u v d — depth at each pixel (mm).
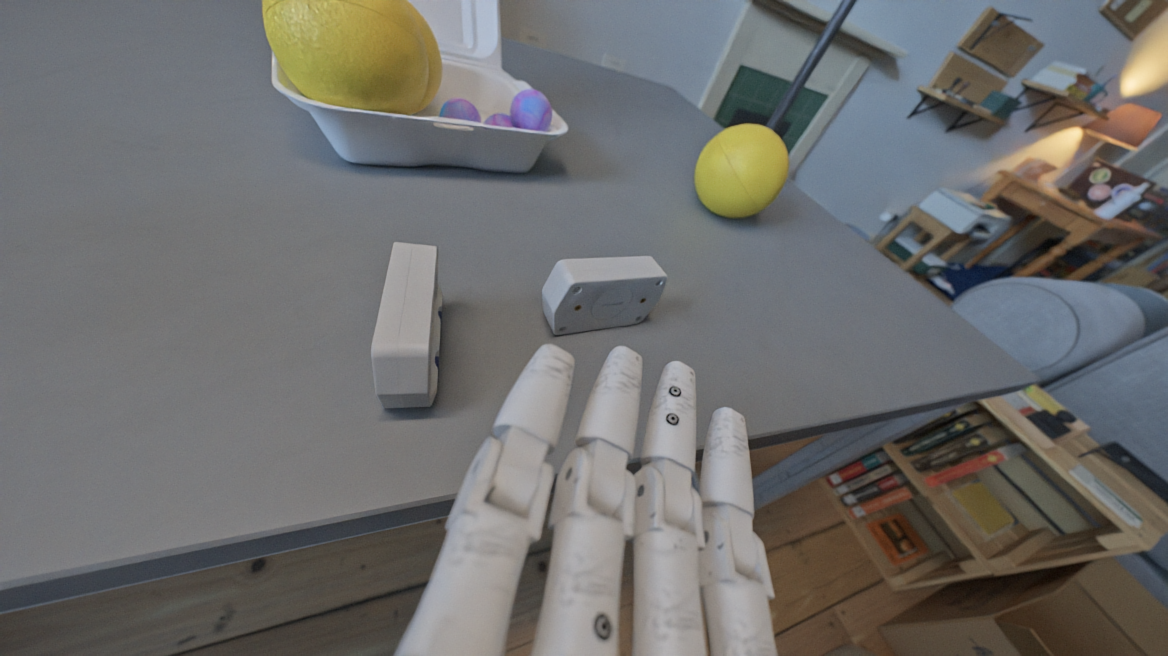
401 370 127
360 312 177
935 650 787
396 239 220
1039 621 873
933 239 2306
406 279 145
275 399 139
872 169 2062
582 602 59
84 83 236
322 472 127
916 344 322
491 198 284
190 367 138
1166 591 861
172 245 173
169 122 234
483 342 186
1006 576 905
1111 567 824
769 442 215
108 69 254
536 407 76
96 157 196
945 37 1575
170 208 187
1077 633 822
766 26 1320
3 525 98
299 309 169
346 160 262
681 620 66
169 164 208
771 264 348
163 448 119
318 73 206
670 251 308
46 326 134
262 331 156
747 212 362
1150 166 2957
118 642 554
